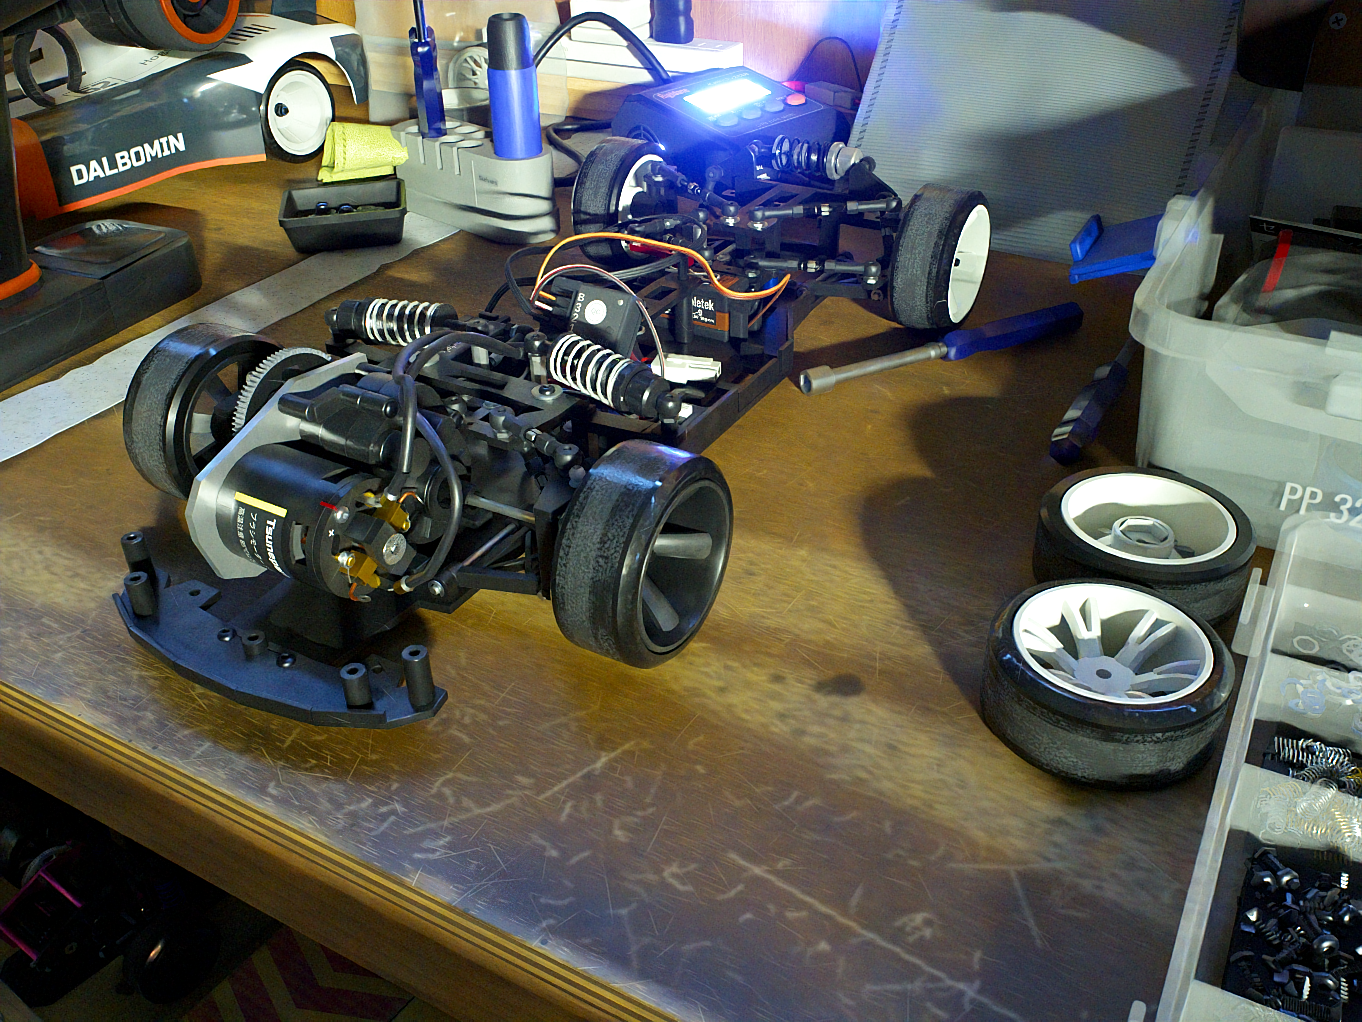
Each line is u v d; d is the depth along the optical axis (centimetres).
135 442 41.0
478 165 65.0
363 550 34.9
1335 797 29.3
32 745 37.8
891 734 33.6
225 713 34.9
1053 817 30.9
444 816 31.4
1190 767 31.5
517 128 63.3
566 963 27.6
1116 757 30.8
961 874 29.4
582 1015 28.5
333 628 36.6
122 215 71.6
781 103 70.3
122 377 53.3
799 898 28.9
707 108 69.3
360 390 36.5
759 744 33.3
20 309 52.9
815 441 47.3
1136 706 30.5
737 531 42.2
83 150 67.8
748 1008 26.5
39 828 92.7
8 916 86.7
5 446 48.4
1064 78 62.7
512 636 37.6
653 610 36.0
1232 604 36.5
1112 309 57.1
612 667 36.2
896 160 66.4
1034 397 49.9
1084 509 39.8
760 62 81.3
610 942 28.0
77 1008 86.2
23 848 92.1
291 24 77.0
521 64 61.9
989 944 27.7
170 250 58.9
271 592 38.2
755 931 28.2
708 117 68.5
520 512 37.4
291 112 79.5
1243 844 30.0
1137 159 61.0
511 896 29.2
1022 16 64.5
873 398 50.1
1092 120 61.9
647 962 27.5
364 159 68.3
